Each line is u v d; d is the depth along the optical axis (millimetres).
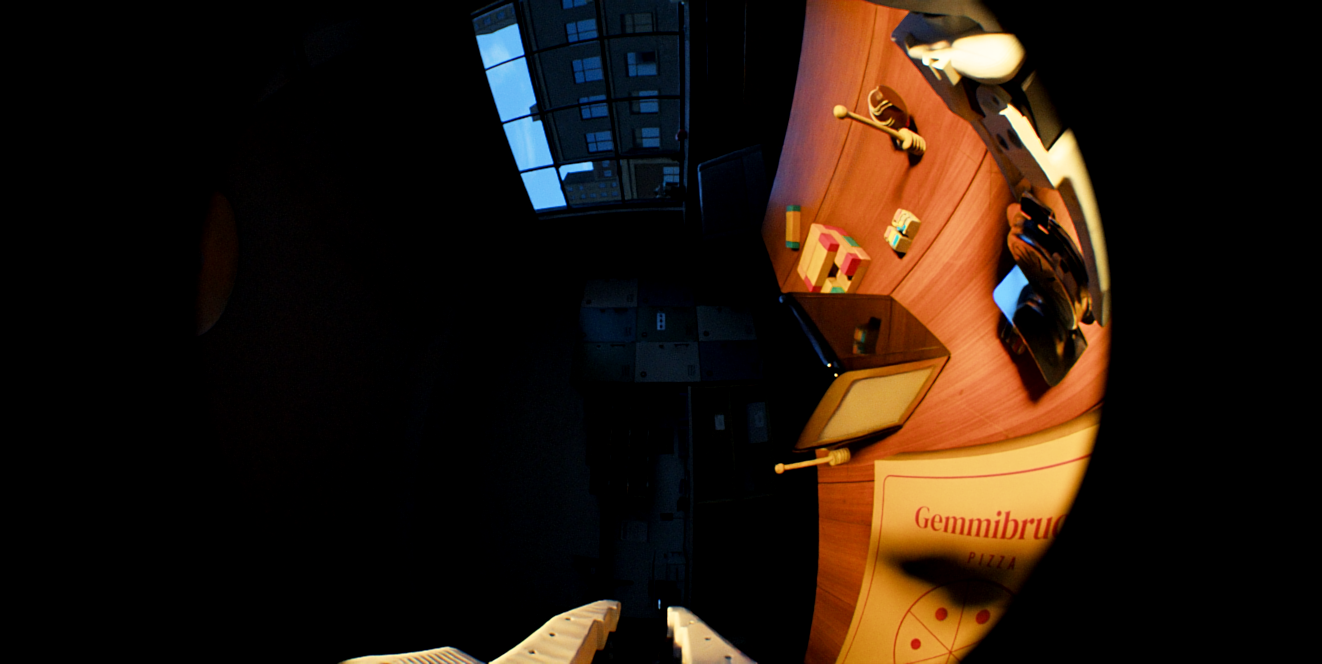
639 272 2999
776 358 210
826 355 143
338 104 488
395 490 1240
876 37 95
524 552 1822
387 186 1310
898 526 111
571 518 2058
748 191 768
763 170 723
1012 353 58
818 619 166
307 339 709
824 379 138
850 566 173
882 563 106
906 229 159
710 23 378
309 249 683
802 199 385
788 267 472
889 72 111
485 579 1570
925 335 143
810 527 1199
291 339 568
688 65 1082
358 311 1193
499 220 2262
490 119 1392
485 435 2502
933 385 142
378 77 702
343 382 1001
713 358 2339
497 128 1470
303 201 537
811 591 740
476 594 1428
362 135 863
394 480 1270
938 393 134
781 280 509
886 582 87
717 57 1034
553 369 2917
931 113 90
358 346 1184
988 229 74
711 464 1915
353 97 589
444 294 1900
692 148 1548
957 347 117
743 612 1102
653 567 1504
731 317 2551
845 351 140
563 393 2763
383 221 1146
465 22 666
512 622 1288
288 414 454
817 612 179
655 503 2132
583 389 2476
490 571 1640
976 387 91
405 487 1281
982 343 89
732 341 2415
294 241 539
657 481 2248
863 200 232
